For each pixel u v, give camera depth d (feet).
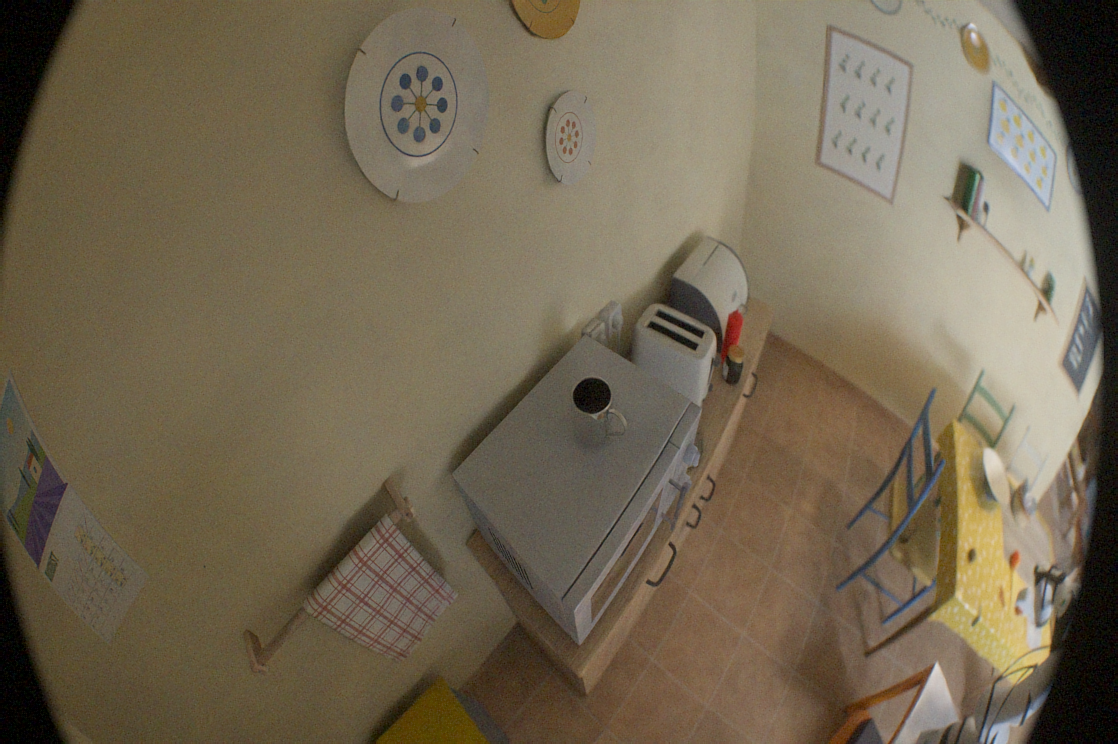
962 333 3.317
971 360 3.228
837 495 5.108
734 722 3.511
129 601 0.722
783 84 4.618
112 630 0.564
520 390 2.907
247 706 1.546
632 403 2.535
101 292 0.513
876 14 2.338
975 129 1.586
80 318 0.423
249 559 1.453
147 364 0.796
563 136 2.185
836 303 5.876
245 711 1.531
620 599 2.538
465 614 3.553
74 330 0.398
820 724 2.985
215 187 0.871
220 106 0.752
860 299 5.340
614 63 2.294
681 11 2.624
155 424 0.876
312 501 1.736
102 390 0.588
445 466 2.536
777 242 6.455
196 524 1.137
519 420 2.588
